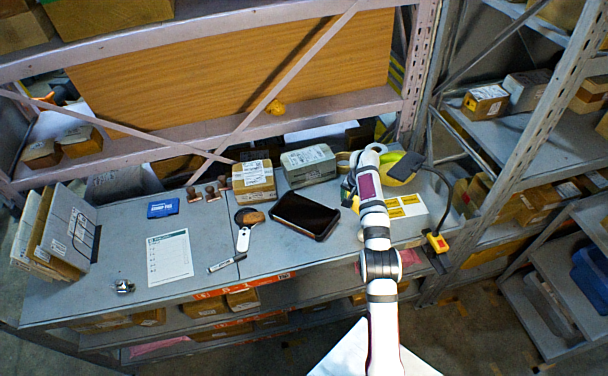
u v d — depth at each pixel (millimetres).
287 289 1394
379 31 1177
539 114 768
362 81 1334
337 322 1803
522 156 869
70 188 2657
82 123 1365
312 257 1106
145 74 1098
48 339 1117
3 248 2286
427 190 1260
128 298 1050
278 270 1085
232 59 1134
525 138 835
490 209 1076
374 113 1318
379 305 573
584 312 1228
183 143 1218
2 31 842
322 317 1638
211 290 1056
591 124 1134
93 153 1219
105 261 1150
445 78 1193
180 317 1341
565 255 1406
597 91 1082
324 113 1277
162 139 1169
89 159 1201
